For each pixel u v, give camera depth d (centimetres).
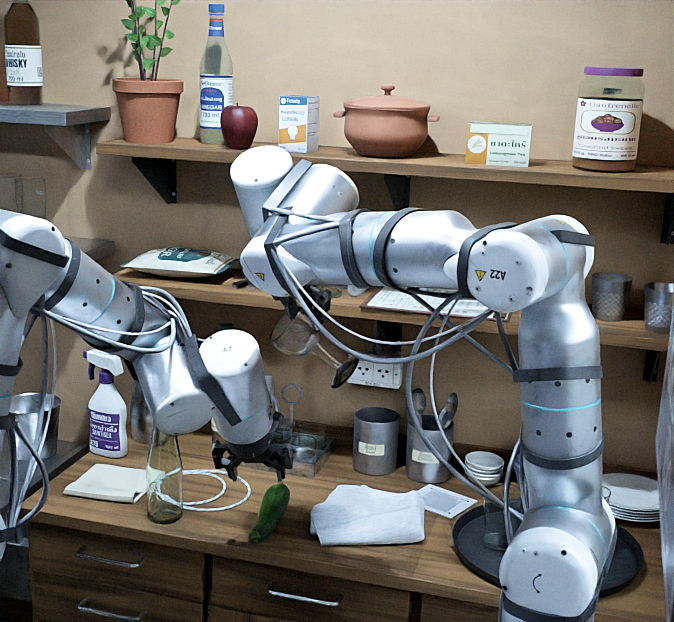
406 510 189.5
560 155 202.7
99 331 148.0
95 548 196.6
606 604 169.4
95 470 214.1
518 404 219.1
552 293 124.4
